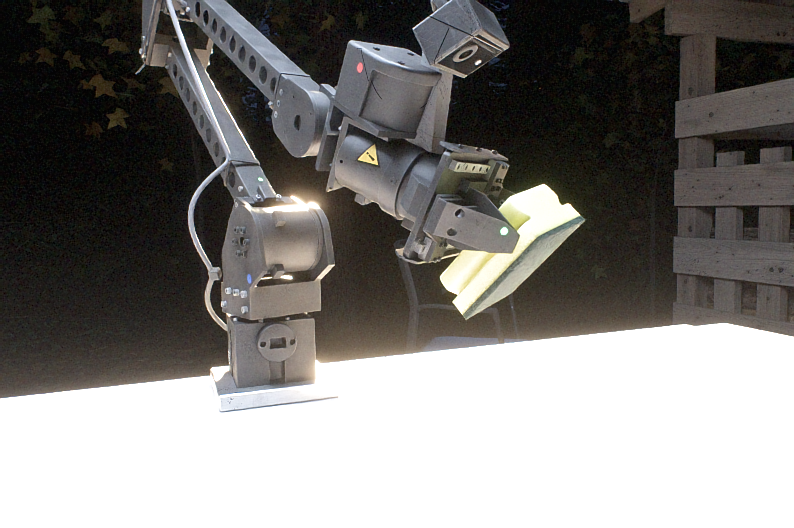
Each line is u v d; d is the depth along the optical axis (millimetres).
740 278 2275
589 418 604
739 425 576
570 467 495
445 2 487
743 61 4475
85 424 624
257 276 643
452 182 479
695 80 2433
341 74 517
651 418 600
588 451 525
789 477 468
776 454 510
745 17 2519
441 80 500
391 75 478
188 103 813
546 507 432
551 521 413
